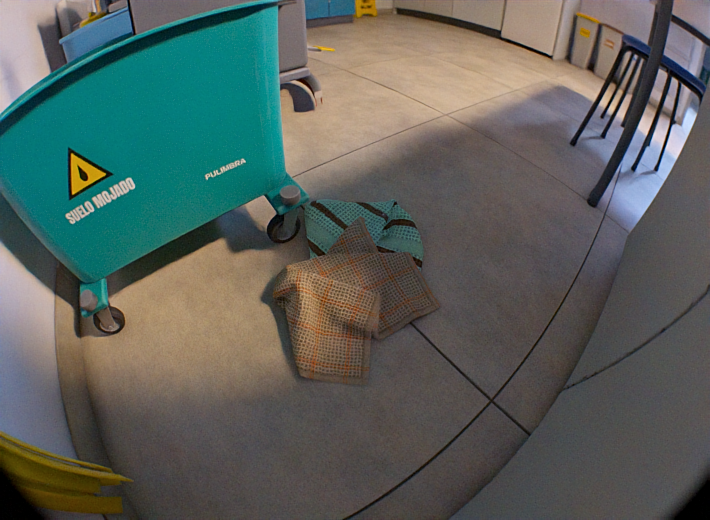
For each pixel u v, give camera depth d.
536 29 1.918
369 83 1.125
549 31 1.828
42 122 0.167
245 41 0.292
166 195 0.342
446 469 0.250
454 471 0.246
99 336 0.345
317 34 1.989
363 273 0.452
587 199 0.619
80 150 0.221
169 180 0.334
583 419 0.159
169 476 0.207
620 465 0.066
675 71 0.350
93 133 0.225
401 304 0.429
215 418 0.293
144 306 0.408
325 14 2.208
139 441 0.234
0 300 0.149
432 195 0.628
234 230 0.550
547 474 0.128
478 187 0.650
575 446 0.133
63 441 0.128
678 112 1.265
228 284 0.459
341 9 2.263
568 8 1.636
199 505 0.185
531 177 0.685
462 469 0.247
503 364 0.355
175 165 0.328
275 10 0.302
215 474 0.229
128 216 0.314
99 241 0.295
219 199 0.409
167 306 0.416
